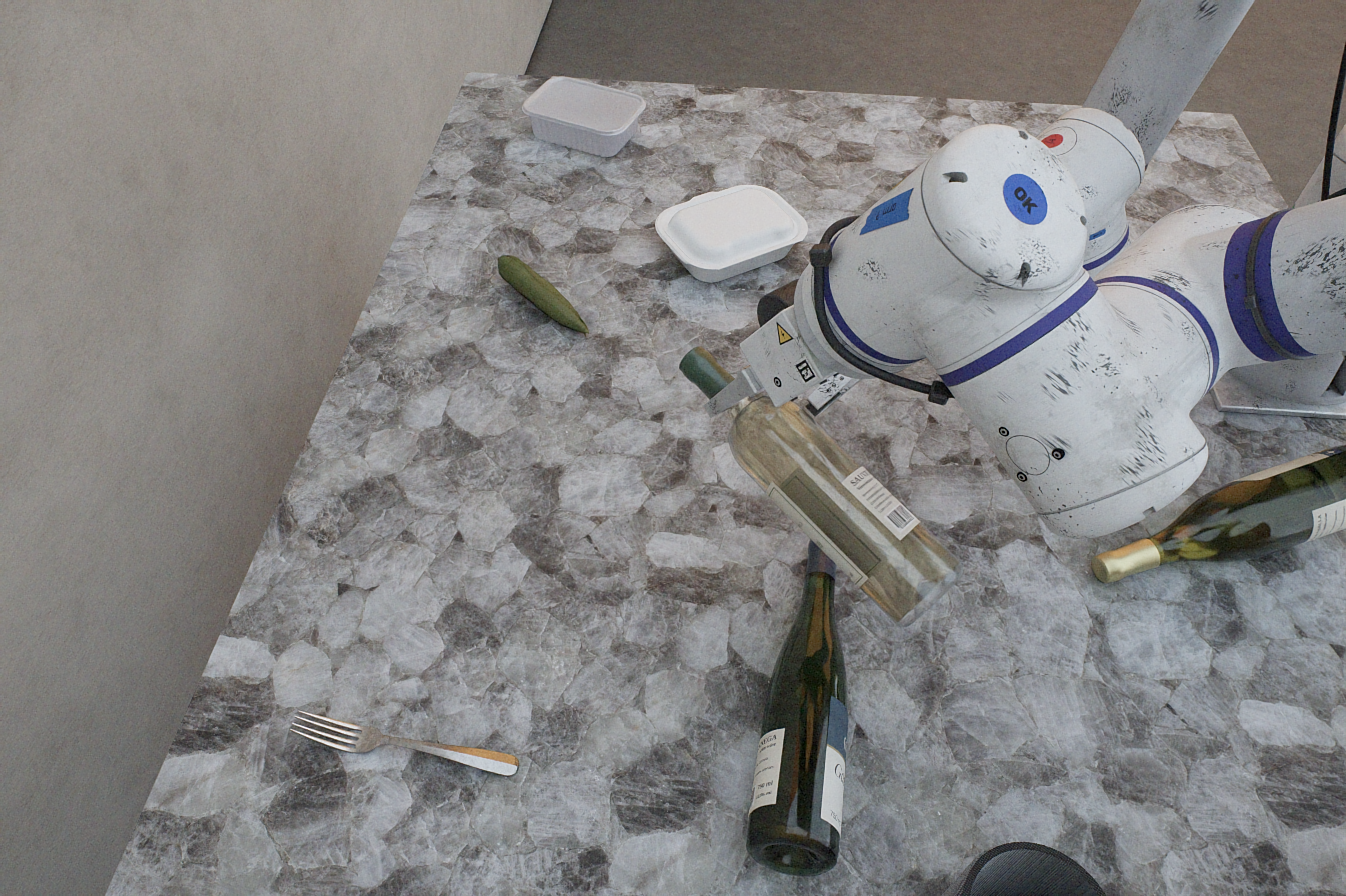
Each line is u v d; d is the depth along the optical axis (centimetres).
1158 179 141.3
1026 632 90.3
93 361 111.8
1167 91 85.8
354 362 112.8
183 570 134.7
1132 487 50.1
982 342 50.8
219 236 137.5
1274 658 88.9
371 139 192.3
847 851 76.7
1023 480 53.8
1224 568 95.5
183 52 125.1
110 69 110.8
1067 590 93.4
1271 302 51.5
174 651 134.0
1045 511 54.1
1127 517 50.6
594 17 357.1
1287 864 76.6
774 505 99.8
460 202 134.5
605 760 81.3
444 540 96.1
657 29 351.6
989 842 77.3
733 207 125.3
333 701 84.4
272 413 158.2
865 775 80.8
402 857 75.8
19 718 104.0
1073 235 49.9
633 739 82.6
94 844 119.0
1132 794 80.1
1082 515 51.9
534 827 77.5
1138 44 85.0
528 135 146.3
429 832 77.1
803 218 126.2
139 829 76.9
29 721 105.6
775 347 67.5
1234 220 58.9
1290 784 80.9
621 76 328.1
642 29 351.4
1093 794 80.1
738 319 119.0
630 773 80.6
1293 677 87.6
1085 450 50.3
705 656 88.0
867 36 350.7
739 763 81.3
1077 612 91.8
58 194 103.8
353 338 115.6
